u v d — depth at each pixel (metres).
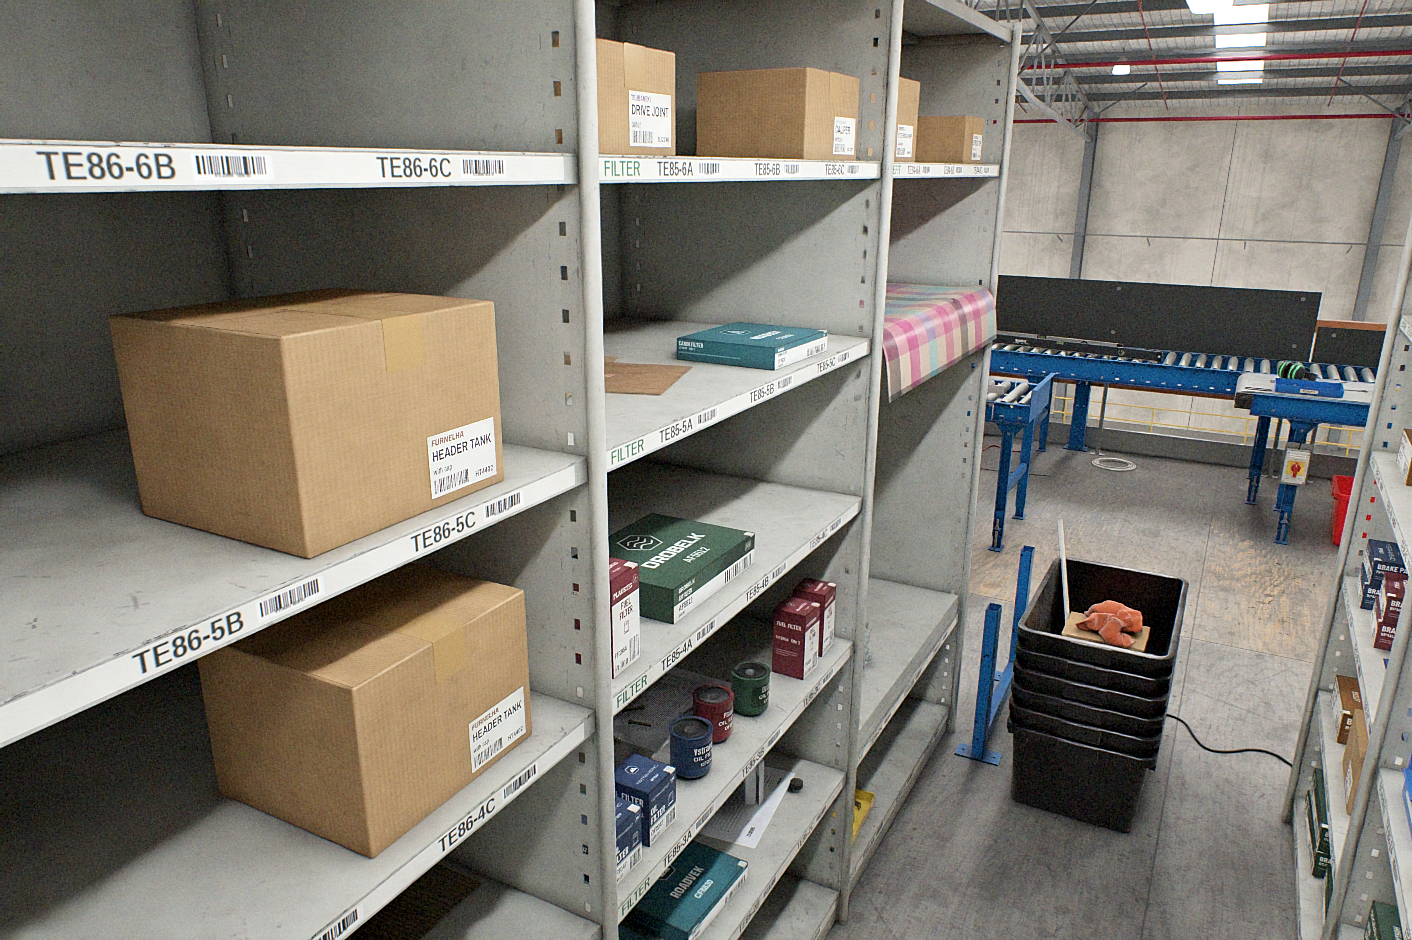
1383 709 1.765
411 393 0.956
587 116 1.065
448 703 1.089
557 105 1.088
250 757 1.073
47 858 1.018
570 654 1.300
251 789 1.089
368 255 1.285
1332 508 5.240
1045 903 2.568
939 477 3.133
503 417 1.247
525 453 1.208
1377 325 5.773
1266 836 2.832
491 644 1.142
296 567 0.861
